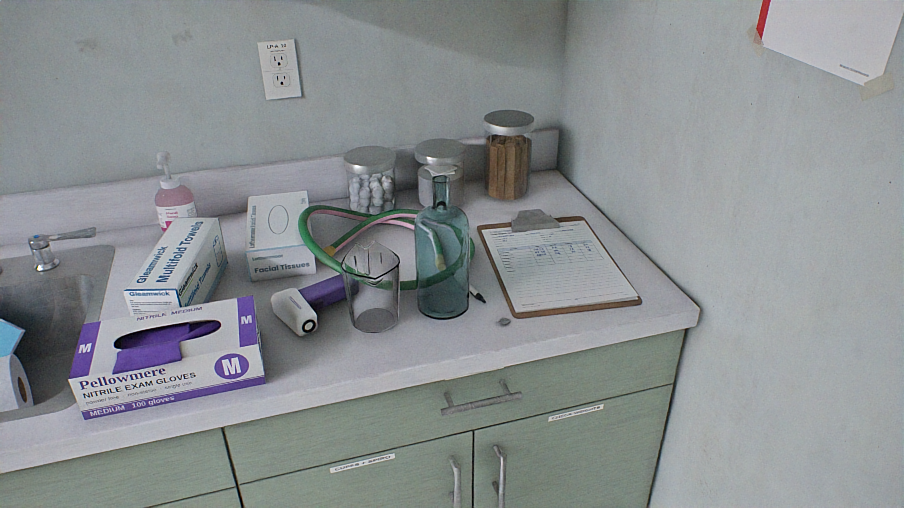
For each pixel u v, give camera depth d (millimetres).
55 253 1314
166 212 1328
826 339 903
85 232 1264
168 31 1262
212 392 981
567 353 1145
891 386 815
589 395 1216
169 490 1043
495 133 1405
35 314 1259
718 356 1141
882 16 747
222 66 1321
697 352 1199
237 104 1365
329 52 1366
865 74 780
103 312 1154
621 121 1324
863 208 813
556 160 1620
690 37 1078
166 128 1349
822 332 908
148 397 953
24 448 901
